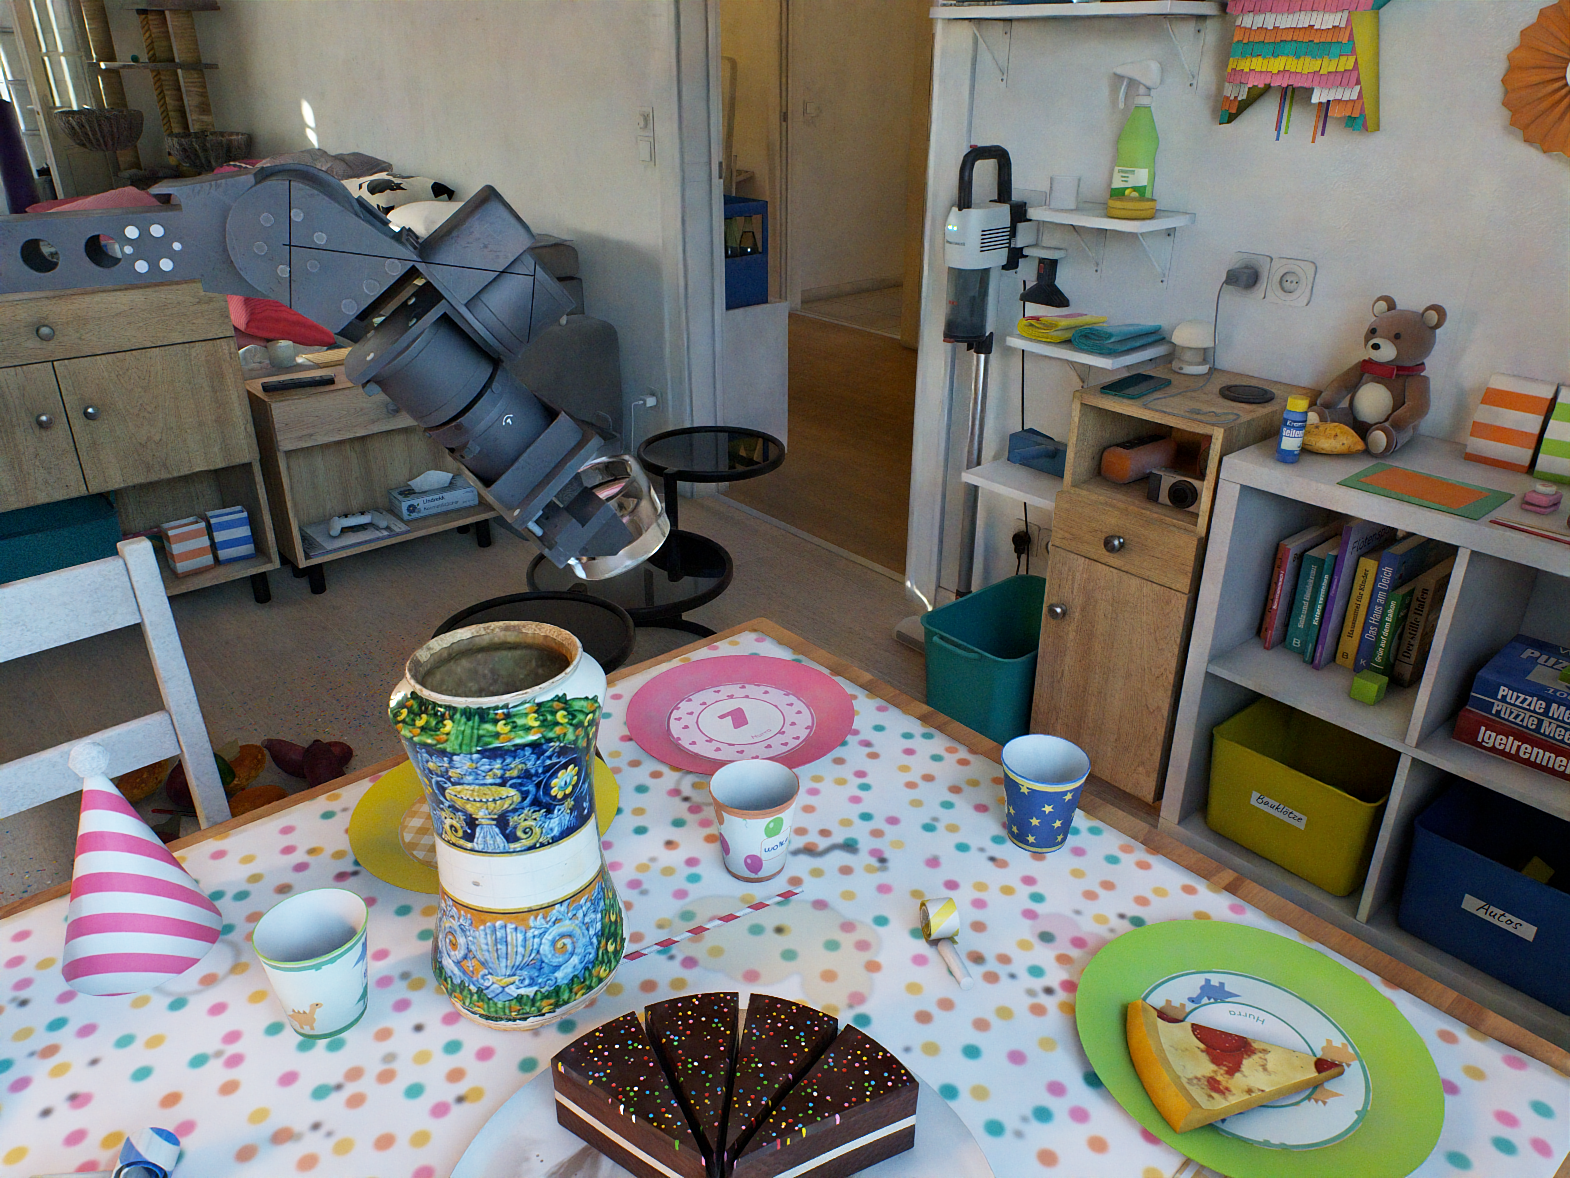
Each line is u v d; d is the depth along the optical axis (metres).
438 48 4.281
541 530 0.645
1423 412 1.843
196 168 5.673
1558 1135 0.718
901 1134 0.684
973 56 2.474
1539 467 1.773
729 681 1.221
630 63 3.418
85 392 2.605
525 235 0.587
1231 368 2.232
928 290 2.750
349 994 0.777
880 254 7.018
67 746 1.229
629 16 3.359
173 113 6.100
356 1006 0.788
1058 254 2.420
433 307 0.592
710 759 1.089
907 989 0.827
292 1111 0.732
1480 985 1.794
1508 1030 0.797
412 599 3.107
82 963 0.819
